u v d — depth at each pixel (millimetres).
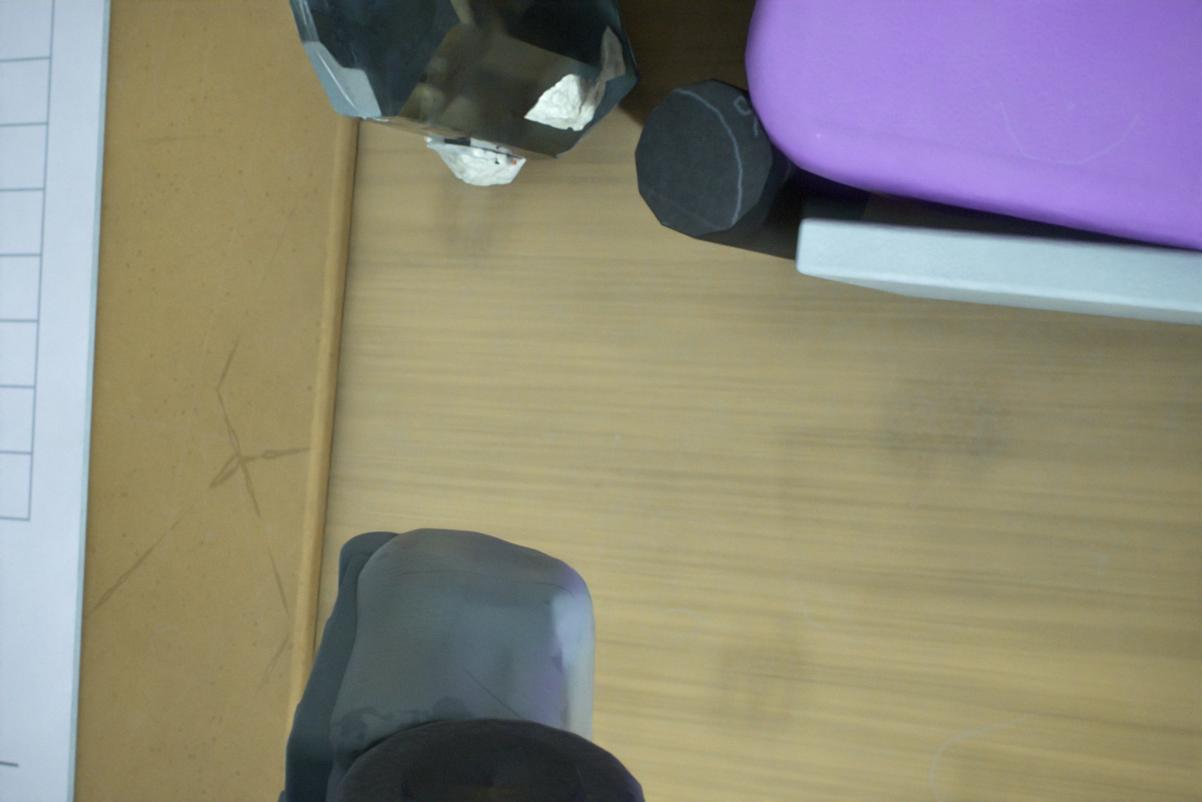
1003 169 199
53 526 296
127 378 292
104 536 293
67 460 295
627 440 260
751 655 251
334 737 95
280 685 278
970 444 239
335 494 280
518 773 90
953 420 240
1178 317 209
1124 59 194
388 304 277
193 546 286
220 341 285
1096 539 232
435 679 98
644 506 258
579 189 264
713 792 252
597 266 262
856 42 206
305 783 95
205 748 283
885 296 244
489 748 92
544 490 265
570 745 94
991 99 199
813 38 208
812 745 247
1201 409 227
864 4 206
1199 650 226
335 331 278
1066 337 234
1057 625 233
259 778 279
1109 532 231
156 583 288
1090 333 233
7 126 303
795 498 249
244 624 281
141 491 290
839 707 245
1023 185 199
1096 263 198
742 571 252
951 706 239
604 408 261
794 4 209
